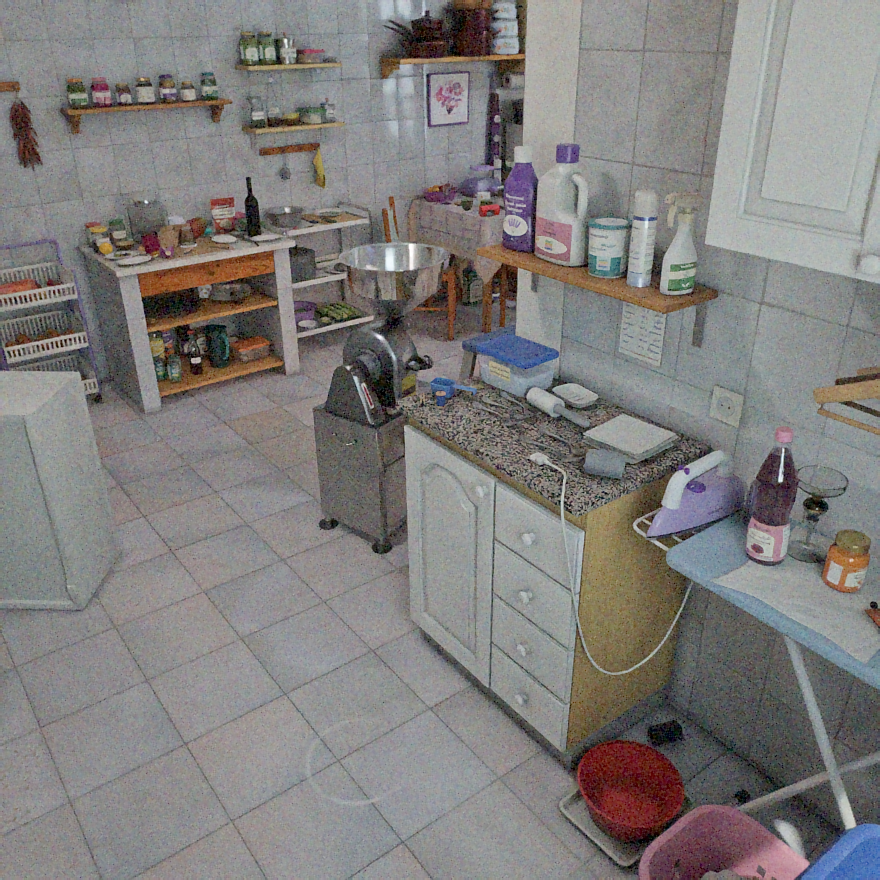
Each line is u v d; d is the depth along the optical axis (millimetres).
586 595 1951
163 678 2559
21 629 2772
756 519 1600
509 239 2220
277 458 3838
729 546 1682
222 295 4522
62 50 3970
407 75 5146
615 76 1950
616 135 1998
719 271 1873
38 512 2694
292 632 2745
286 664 2609
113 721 2403
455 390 2352
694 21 1746
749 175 1397
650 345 2097
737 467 1990
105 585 2985
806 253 1346
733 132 1388
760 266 1786
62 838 2060
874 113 1207
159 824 2093
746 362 1885
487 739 2329
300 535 3262
